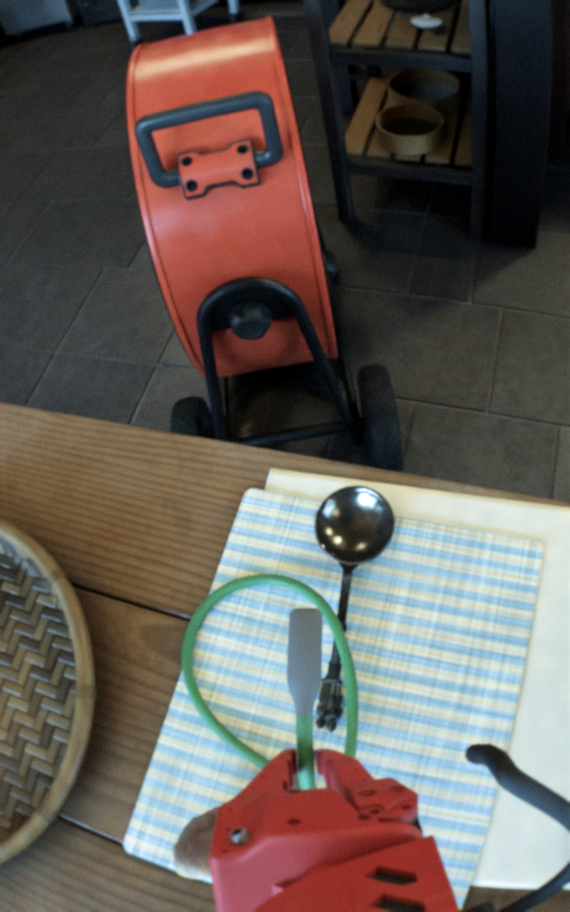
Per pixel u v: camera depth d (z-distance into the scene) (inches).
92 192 79.03
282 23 98.89
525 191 56.64
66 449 20.62
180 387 59.98
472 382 55.28
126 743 15.65
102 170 81.44
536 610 15.73
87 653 15.79
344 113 79.44
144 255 70.43
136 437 20.40
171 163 34.24
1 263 74.99
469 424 53.27
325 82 53.67
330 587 16.88
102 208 76.69
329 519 17.51
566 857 12.42
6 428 21.52
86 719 14.91
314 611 11.20
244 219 35.22
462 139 60.69
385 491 18.10
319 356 41.10
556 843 12.68
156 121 30.44
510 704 14.59
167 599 17.52
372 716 15.04
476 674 15.12
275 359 44.37
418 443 53.15
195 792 14.68
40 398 62.29
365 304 61.54
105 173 80.88
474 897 12.40
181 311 38.54
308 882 6.40
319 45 50.33
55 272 71.82
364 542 17.26
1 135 94.52
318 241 35.96
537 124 49.96
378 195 69.52
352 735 14.41
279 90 33.52
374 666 15.66
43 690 16.49
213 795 14.59
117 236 73.11
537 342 56.34
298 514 18.07
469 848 13.00
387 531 16.96
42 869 14.02
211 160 33.15
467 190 68.03
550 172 68.09
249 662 16.20
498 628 15.59
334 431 49.80
